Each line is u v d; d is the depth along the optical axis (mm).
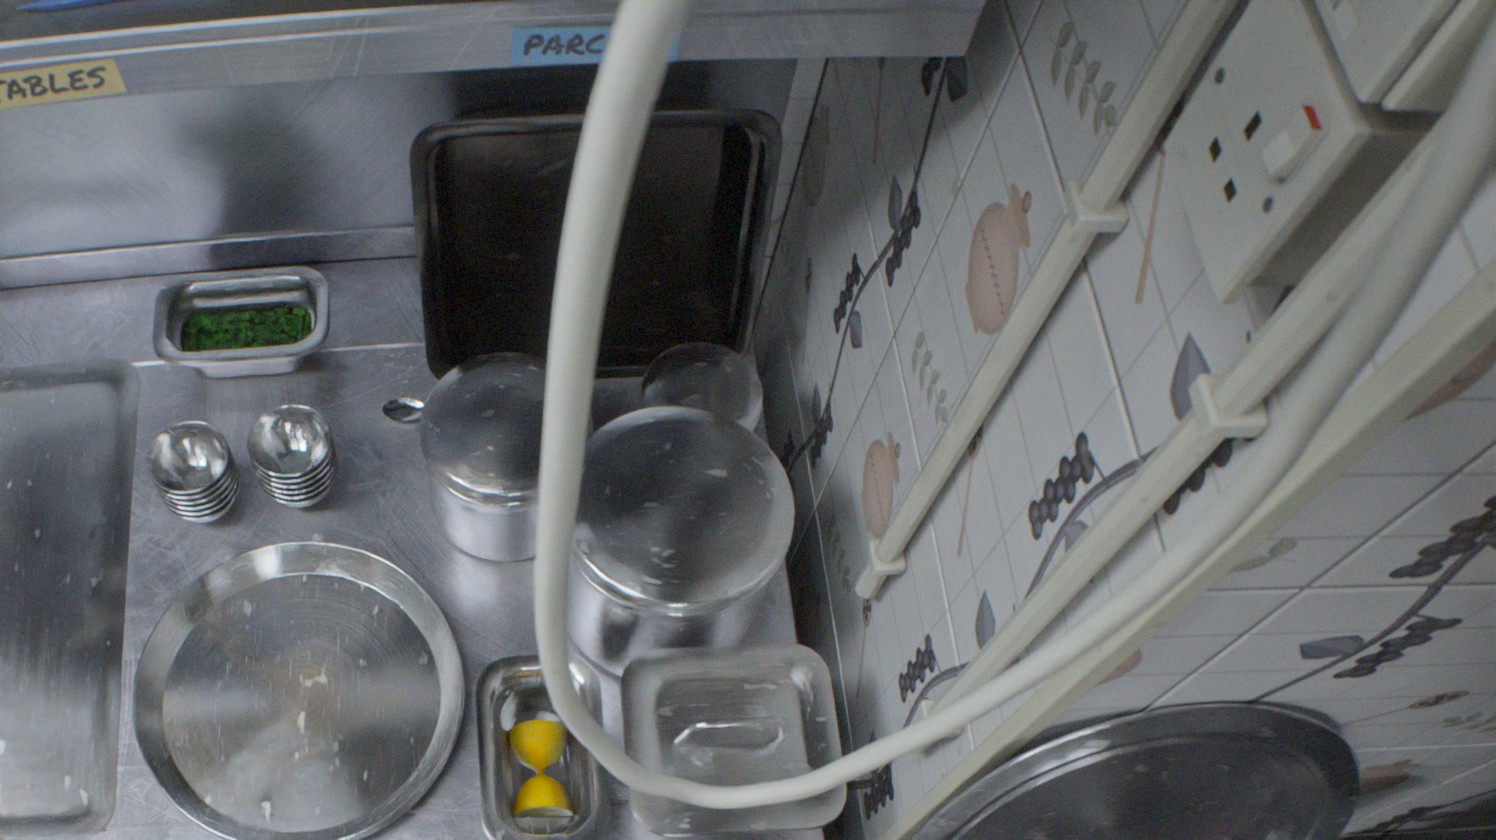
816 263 1126
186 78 660
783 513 930
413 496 1129
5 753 1069
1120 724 726
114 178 1091
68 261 1186
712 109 987
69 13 633
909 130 860
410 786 1017
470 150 1049
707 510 927
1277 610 594
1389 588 570
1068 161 631
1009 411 736
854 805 1124
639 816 927
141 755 1061
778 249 1261
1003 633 712
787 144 1131
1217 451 522
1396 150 380
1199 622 603
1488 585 569
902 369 920
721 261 1120
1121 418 603
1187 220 527
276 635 1072
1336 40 364
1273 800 829
